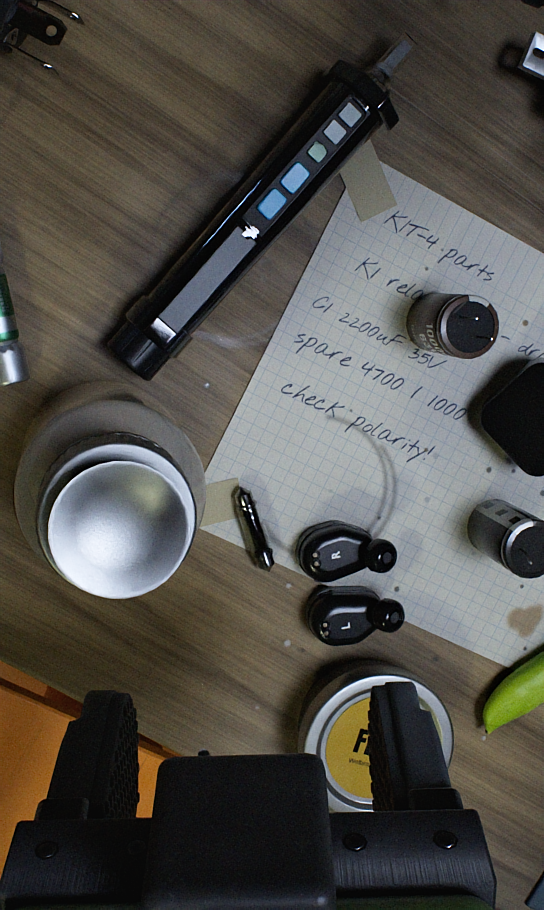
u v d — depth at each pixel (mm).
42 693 1193
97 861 202
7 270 356
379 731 252
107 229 360
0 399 362
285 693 398
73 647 381
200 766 194
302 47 362
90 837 208
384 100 341
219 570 386
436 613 403
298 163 343
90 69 351
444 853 200
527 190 385
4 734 519
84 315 363
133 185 359
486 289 387
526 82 378
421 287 382
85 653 382
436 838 204
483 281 386
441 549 400
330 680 393
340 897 193
